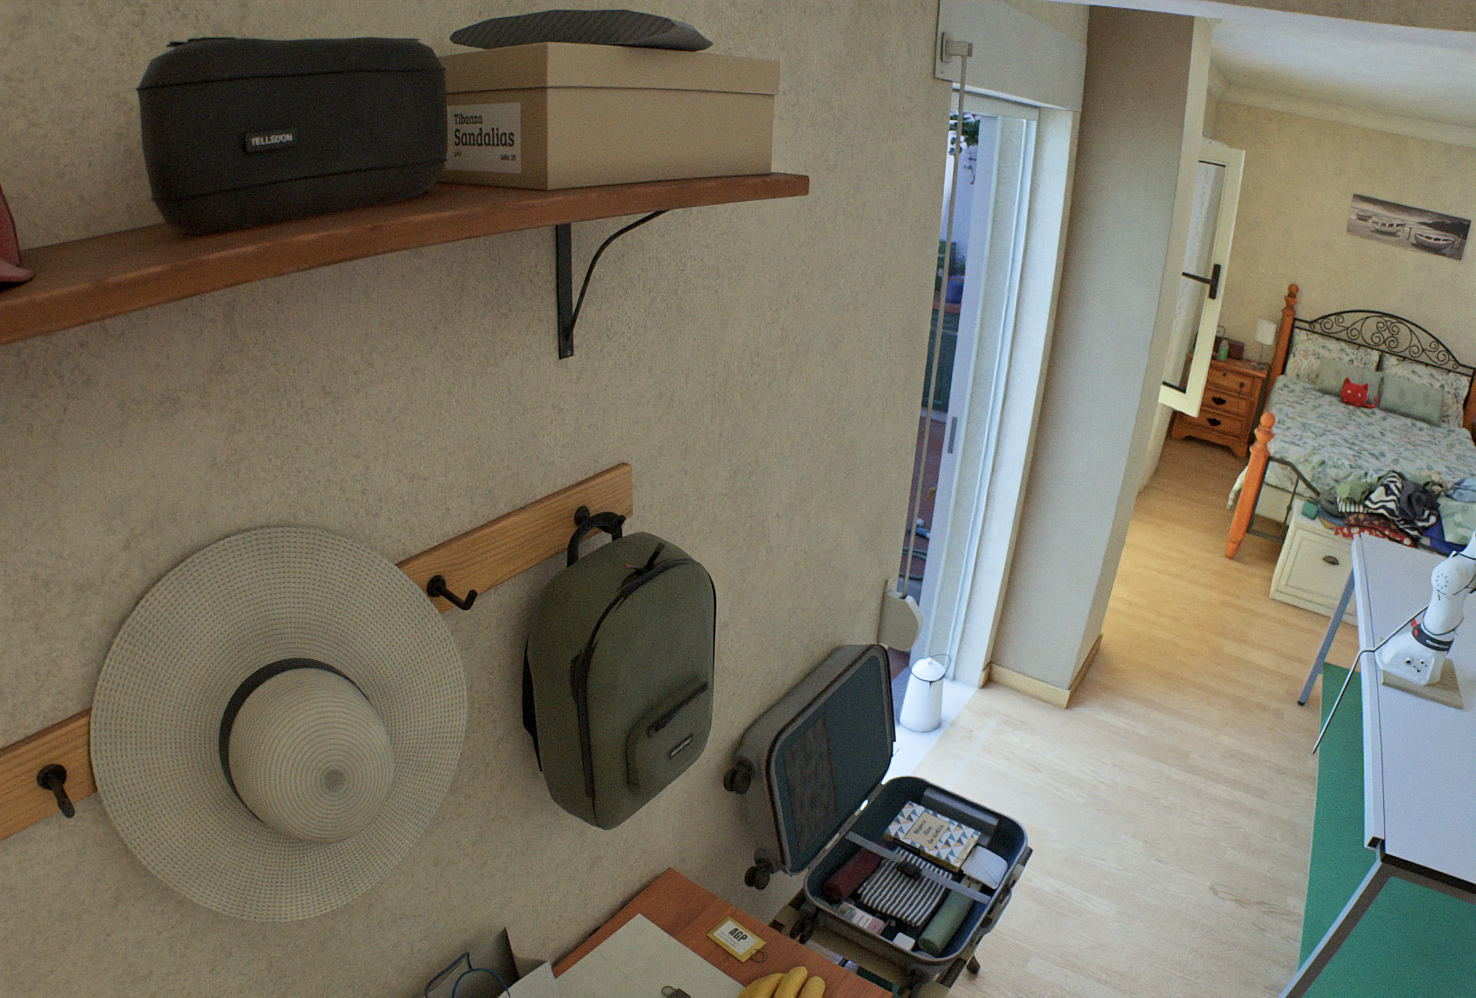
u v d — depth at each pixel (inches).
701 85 28.97
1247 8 51.62
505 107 25.62
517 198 23.57
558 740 41.05
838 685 71.18
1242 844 98.44
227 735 26.08
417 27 27.93
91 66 19.10
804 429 61.15
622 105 26.65
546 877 50.14
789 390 57.91
